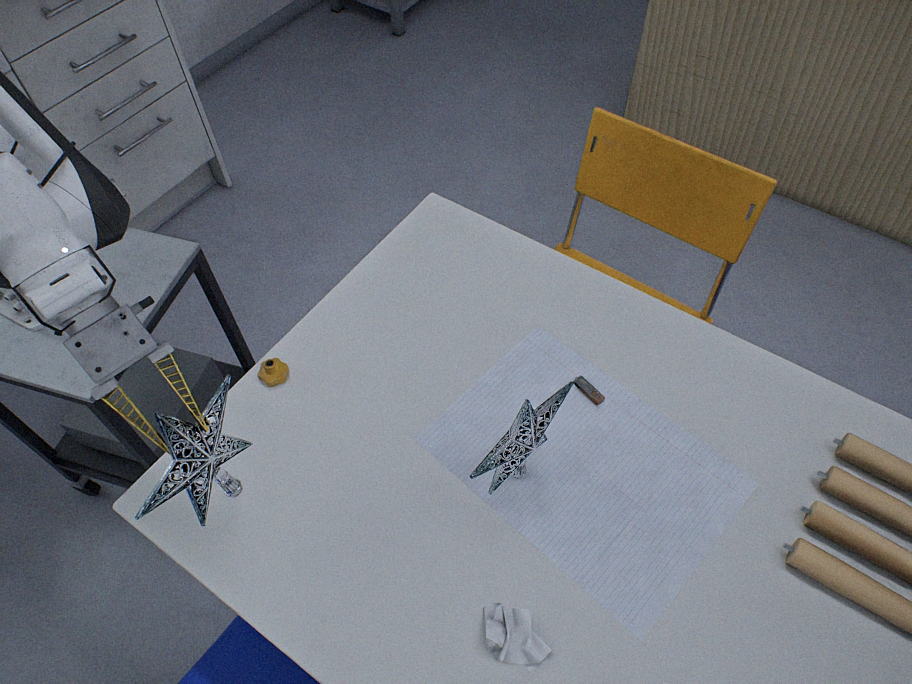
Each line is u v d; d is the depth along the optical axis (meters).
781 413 1.052
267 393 1.092
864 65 1.930
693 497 0.976
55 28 1.693
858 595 0.866
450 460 1.018
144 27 1.888
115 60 1.863
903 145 2.017
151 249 1.350
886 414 1.048
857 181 2.174
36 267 0.699
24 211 0.692
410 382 1.099
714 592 0.900
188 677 1.103
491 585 0.911
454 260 1.249
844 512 0.959
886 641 0.861
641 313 1.170
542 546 0.940
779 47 2.031
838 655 0.853
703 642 0.865
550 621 0.883
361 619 0.889
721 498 0.975
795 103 2.118
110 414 1.216
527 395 1.080
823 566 0.880
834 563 0.881
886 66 1.899
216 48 2.821
